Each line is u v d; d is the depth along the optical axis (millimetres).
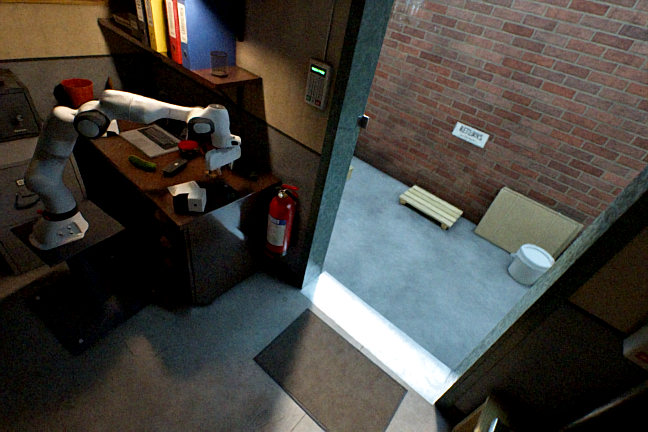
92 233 1543
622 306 995
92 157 2384
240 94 1780
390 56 3060
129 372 1593
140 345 1702
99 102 1225
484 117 2738
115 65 2187
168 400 1530
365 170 3599
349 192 3198
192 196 1461
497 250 2903
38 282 1873
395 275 2435
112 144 1807
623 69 2093
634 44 2018
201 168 1782
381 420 1626
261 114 1747
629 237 914
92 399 1479
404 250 2675
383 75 3181
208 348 1755
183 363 1671
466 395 1571
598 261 986
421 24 2773
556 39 2247
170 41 1542
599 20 2077
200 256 1671
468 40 2593
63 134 1231
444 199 3277
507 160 2752
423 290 2368
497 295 2464
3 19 1687
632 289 961
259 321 1937
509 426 1333
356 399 1683
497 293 2481
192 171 1745
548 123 2464
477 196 3043
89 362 1595
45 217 1412
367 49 1300
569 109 2350
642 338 906
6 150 1646
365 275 2381
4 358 1542
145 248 2205
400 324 2102
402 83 3088
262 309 2005
